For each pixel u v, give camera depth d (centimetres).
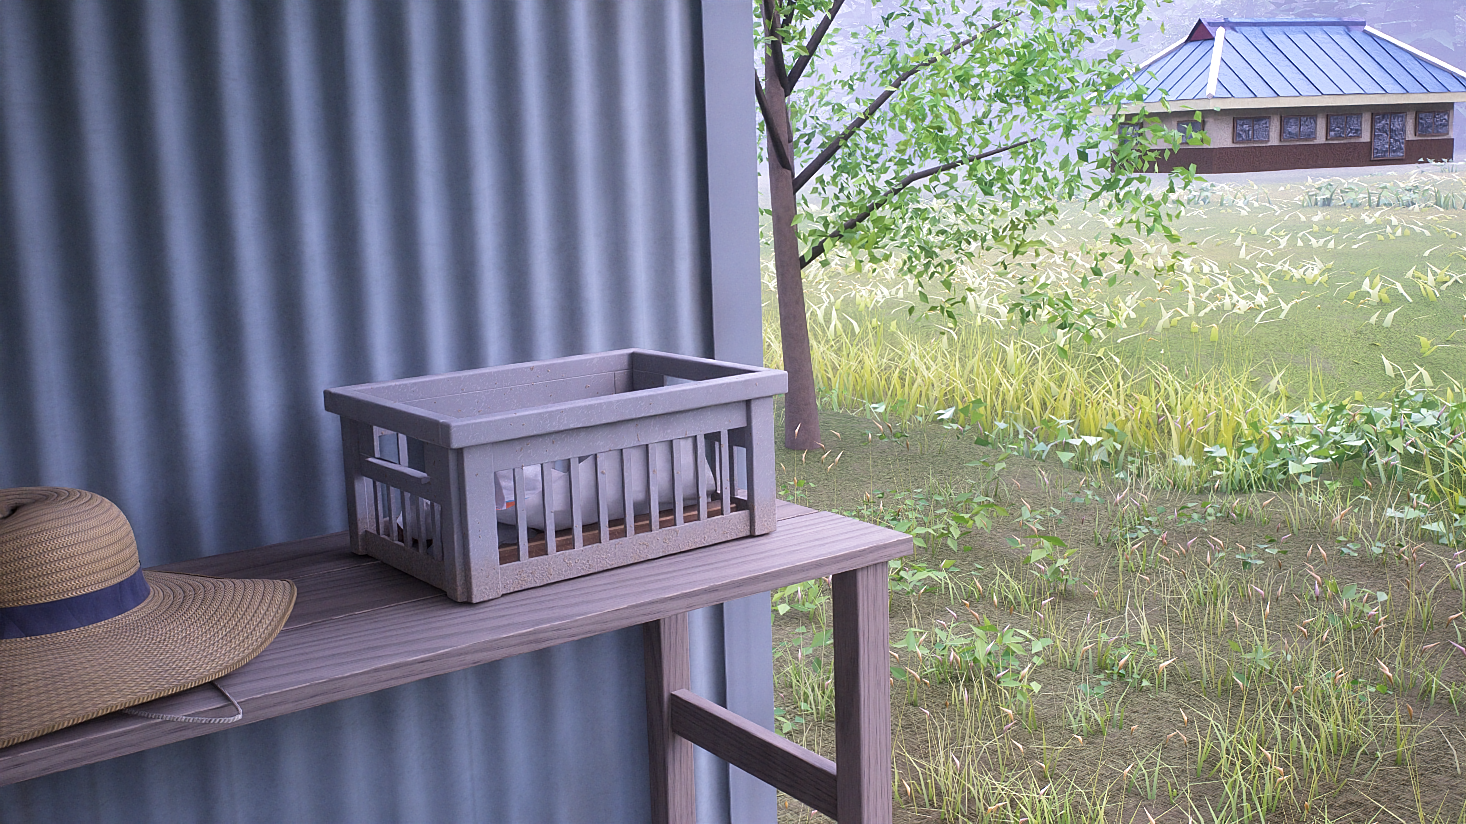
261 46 141.4
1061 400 1002.0
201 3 137.1
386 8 148.1
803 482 704.8
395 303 152.9
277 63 141.7
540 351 161.8
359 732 155.8
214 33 137.7
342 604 124.7
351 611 122.7
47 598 105.2
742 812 186.2
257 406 144.2
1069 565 556.0
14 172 129.0
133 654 103.9
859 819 142.2
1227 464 848.1
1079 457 888.9
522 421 122.5
